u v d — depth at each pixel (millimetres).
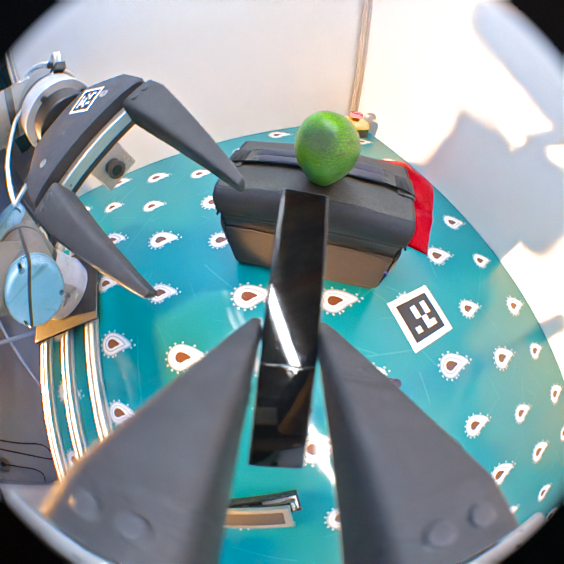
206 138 97
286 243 94
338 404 50
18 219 205
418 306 381
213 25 362
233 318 372
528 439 223
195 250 441
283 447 74
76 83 98
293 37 454
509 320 358
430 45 329
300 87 602
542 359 303
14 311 158
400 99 526
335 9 388
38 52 166
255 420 76
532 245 336
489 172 387
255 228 329
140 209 510
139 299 386
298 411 78
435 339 349
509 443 232
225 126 632
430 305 382
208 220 482
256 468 257
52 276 200
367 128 660
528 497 148
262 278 410
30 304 178
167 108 95
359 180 282
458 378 311
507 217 383
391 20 362
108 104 91
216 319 371
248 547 187
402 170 309
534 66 140
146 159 603
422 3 246
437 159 518
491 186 397
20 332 971
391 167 310
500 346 332
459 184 485
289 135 682
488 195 414
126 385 307
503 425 253
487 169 388
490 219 432
